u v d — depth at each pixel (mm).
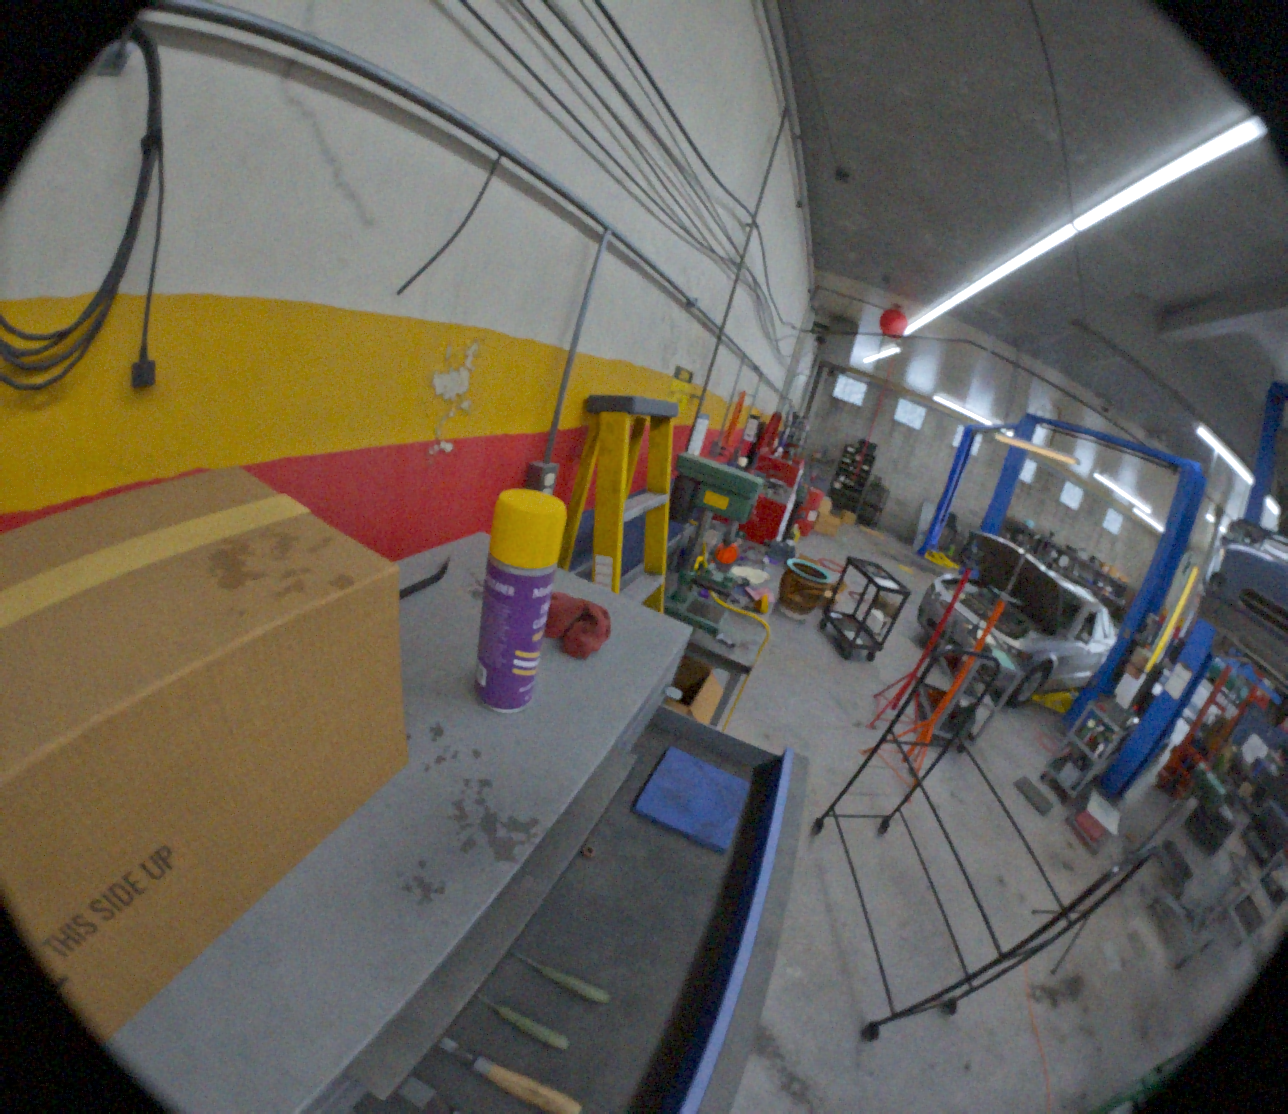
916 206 2349
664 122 797
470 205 553
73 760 52
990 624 2161
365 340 515
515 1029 241
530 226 700
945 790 2458
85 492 194
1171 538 2628
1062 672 3830
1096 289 1854
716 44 813
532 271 772
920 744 1814
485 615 395
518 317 803
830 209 3016
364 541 662
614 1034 260
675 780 618
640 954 359
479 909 233
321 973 137
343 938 168
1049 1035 591
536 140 580
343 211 372
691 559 2041
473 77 388
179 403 288
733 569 2809
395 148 376
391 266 491
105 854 55
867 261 3826
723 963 348
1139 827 1910
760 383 3837
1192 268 845
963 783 2544
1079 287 2000
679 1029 275
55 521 117
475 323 706
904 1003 1032
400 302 539
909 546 10755
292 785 194
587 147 699
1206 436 2074
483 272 661
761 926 370
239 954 112
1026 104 826
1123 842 1783
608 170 799
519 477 1049
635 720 523
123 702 84
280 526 249
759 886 422
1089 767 2381
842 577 4307
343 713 236
